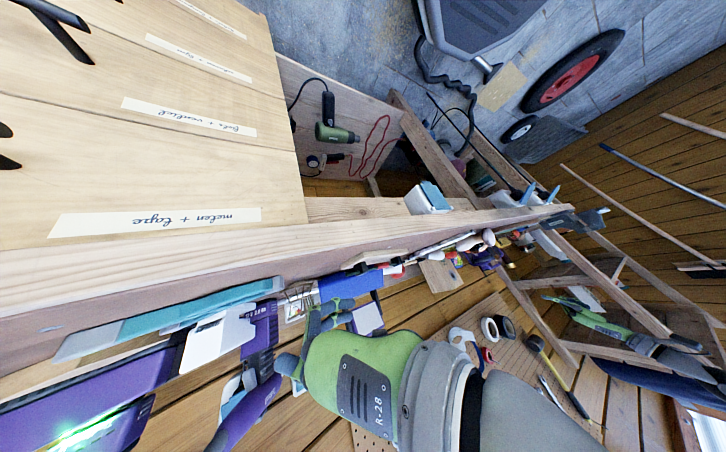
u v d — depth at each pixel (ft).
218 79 1.001
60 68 0.685
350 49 2.351
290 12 1.965
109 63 0.769
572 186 6.767
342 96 2.163
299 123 2.291
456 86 3.249
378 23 2.242
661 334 3.007
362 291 1.254
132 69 0.798
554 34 3.231
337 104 2.227
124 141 0.631
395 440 0.346
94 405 0.866
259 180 0.764
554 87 4.109
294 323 1.995
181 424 1.489
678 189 5.495
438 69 2.958
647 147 5.765
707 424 4.394
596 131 6.379
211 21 1.276
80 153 0.569
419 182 5.426
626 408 3.862
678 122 5.385
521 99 4.296
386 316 2.586
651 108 5.743
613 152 6.012
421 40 2.459
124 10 0.961
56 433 0.826
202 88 0.912
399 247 1.195
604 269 4.060
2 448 0.797
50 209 0.487
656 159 5.678
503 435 0.219
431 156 2.274
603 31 3.572
